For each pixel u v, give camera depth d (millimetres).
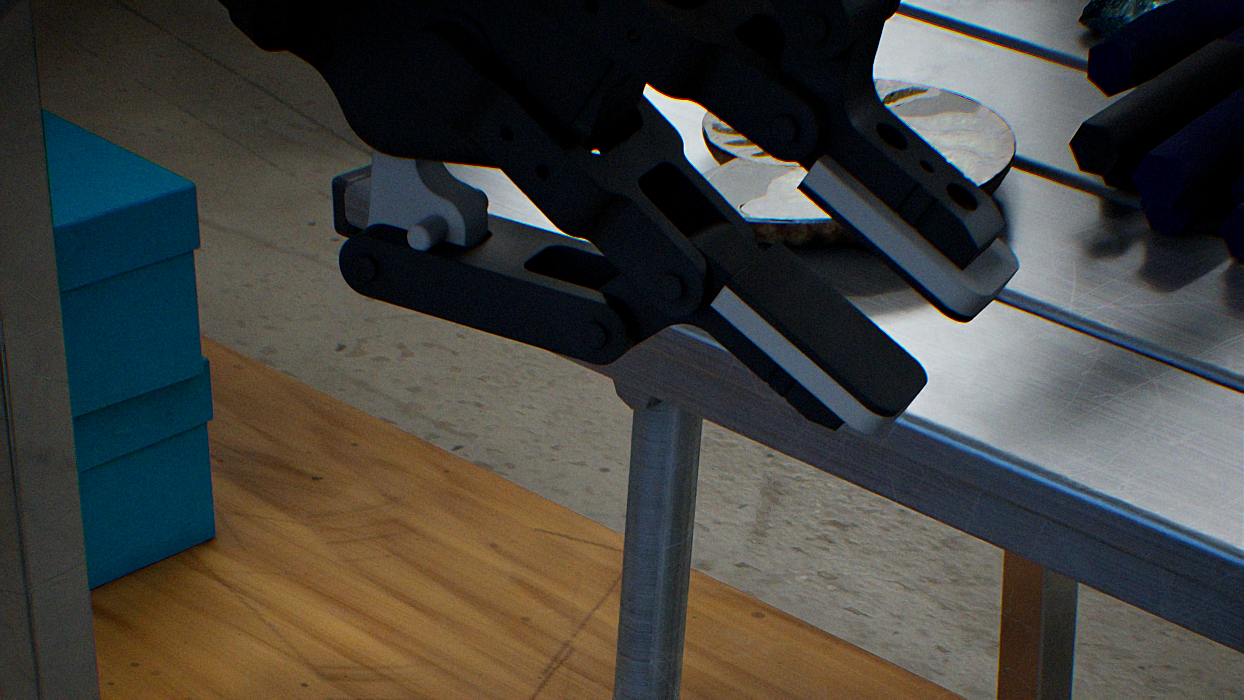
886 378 619
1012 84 976
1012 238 880
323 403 1923
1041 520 800
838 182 596
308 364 2502
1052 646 1554
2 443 1109
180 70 3038
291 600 1726
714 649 1676
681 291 616
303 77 3017
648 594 963
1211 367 813
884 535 2257
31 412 1106
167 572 1754
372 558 1763
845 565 2222
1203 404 794
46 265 1089
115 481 1723
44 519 1126
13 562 1131
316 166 2836
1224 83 917
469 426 2409
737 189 875
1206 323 833
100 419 1699
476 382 2471
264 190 2792
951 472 787
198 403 1740
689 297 617
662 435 935
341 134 2897
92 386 1677
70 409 1117
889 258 598
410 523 1796
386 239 641
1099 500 756
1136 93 900
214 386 1945
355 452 1869
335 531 1790
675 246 614
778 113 595
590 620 1703
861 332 625
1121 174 901
